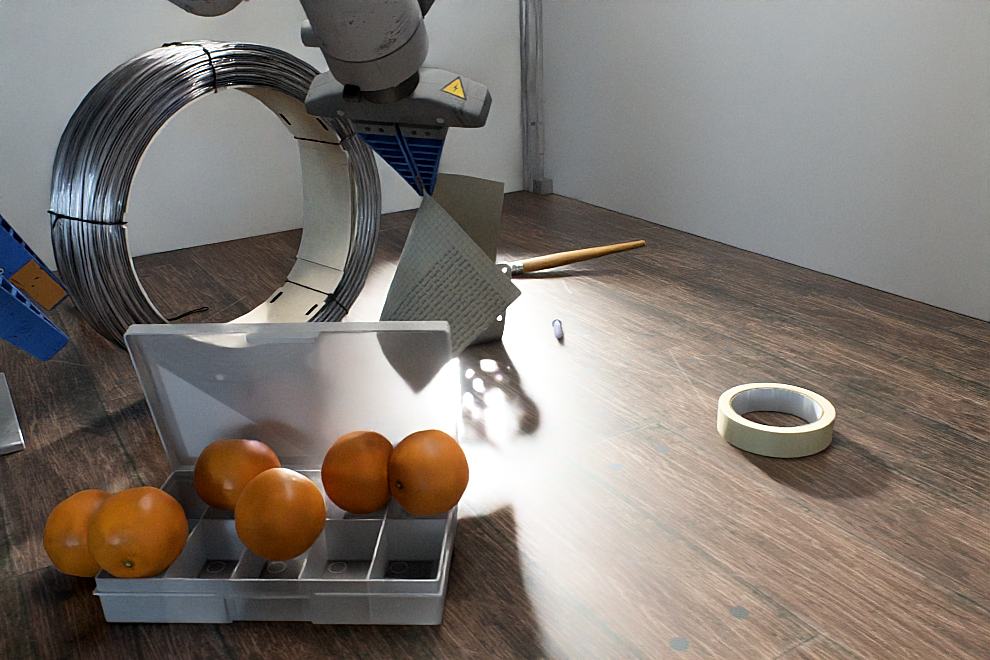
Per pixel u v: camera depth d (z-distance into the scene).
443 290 0.795
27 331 0.479
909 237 1.085
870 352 0.954
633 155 1.481
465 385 0.907
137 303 0.806
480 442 0.794
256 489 0.581
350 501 0.621
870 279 1.145
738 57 1.248
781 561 0.622
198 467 0.628
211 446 0.633
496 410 0.852
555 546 0.646
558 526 0.669
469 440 0.798
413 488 0.602
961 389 0.864
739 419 0.769
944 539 0.640
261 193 1.456
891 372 0.905
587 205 1.601
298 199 1.493
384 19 0.582
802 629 0.557
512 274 1.231
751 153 1.266
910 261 1.091
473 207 0.818
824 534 0.650
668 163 1.415
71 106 1.271
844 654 0.535
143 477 0.754
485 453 0.776
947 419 0.808
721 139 1.309
